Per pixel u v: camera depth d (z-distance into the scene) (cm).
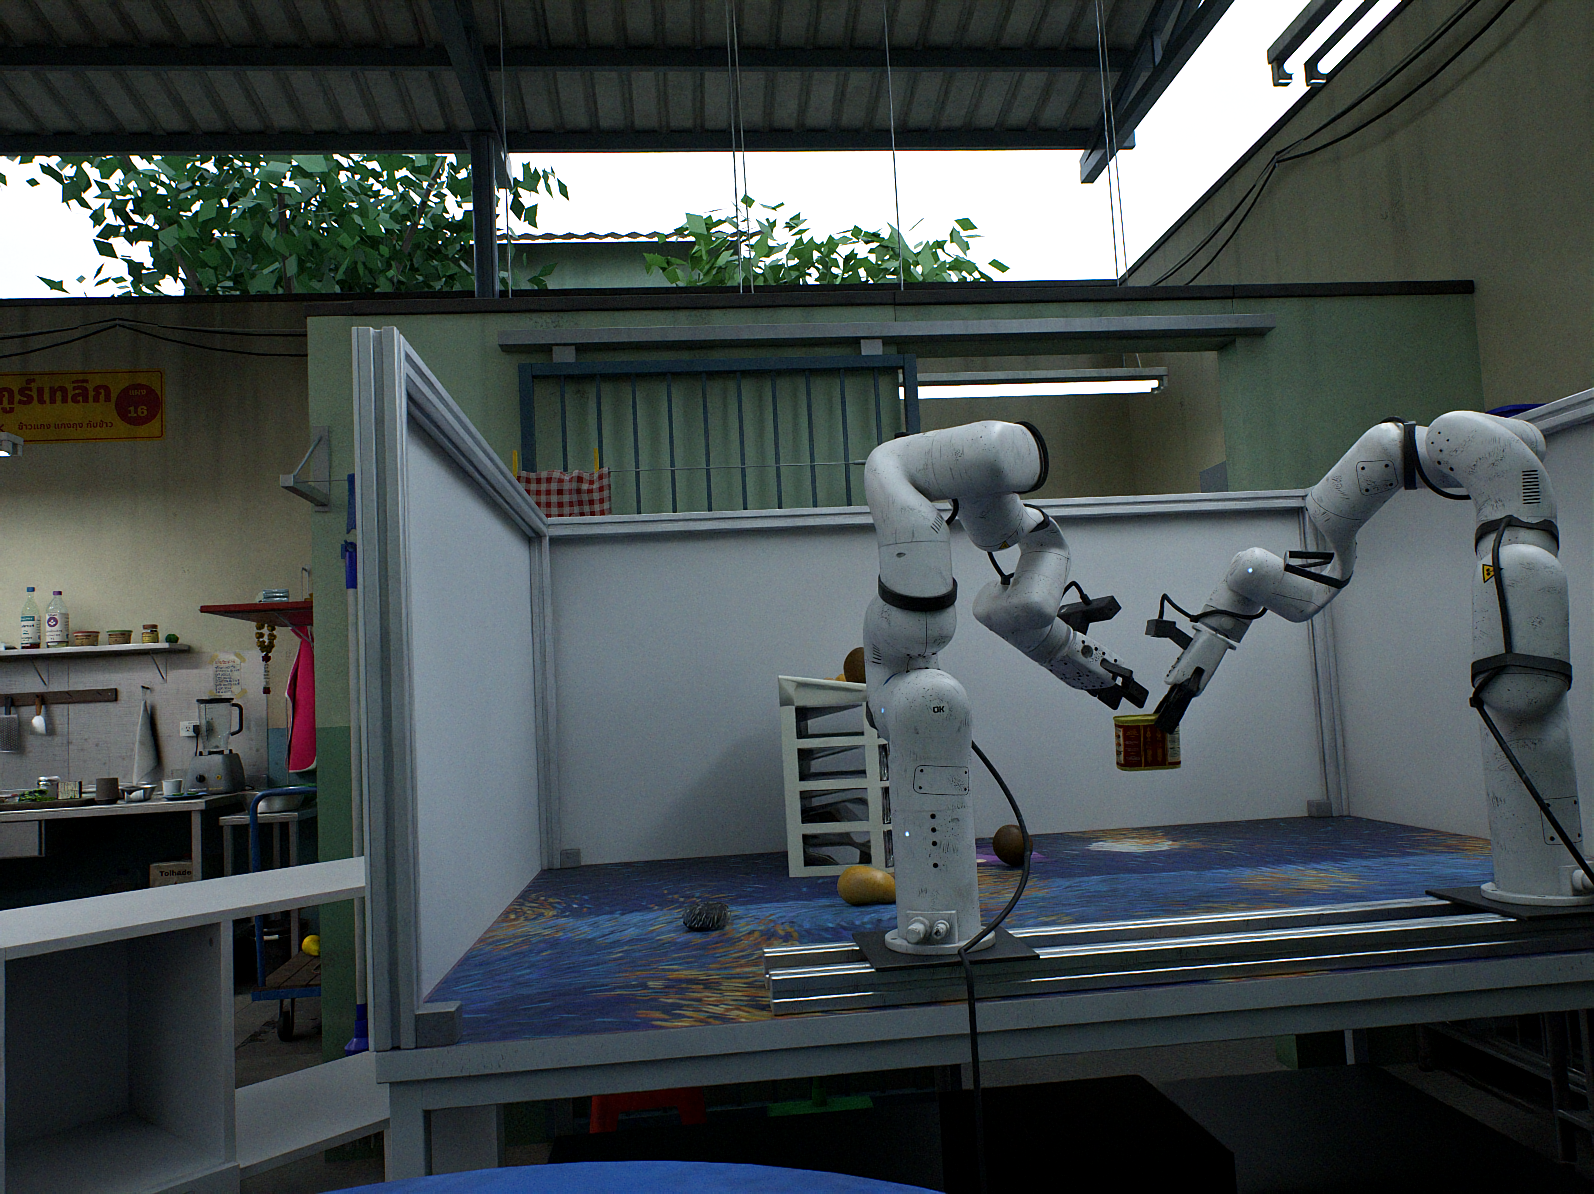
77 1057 192.2
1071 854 221.8
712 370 306.8
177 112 586.5
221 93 575.6
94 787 530.7
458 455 165.3
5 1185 167.4
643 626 250.0
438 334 306.6
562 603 248.7
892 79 600.3
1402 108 365.2
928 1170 208.5
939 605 128.3
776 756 250.4
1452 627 220.0
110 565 541.9
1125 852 220.6
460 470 173.1
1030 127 649.2
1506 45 319.0
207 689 541.2
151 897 192.8
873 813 211.8
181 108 587.2
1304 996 124.3
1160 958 124.3
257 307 558.5
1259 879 184.0
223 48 544.8
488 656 189.5
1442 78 345.8
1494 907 132.5
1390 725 241.1
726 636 251.5
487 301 307.4
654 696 249.0
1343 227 400.1
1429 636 227.0
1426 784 230.1
